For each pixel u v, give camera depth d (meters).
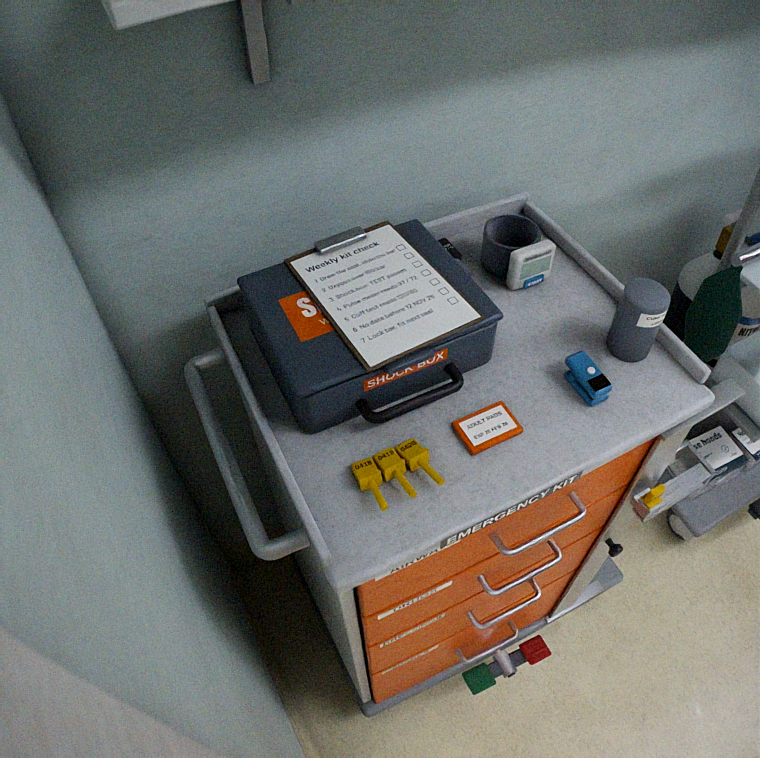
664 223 1.389
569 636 1.451
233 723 0.591
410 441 0.728
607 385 0.745
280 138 0.831
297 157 0.864
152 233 0.846
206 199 0.848
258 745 0.680
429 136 0.936
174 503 0.936
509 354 0.824
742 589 1.485
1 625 0.204
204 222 0.872
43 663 0.193
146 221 0.829
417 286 0.779
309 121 0.832
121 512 0.513
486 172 1.040
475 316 0.742
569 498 0.796
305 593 1.559
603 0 0.878
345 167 0.912
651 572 1.541
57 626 0.259
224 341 0.826
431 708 1.362
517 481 0.702
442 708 1.360
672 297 1.397
